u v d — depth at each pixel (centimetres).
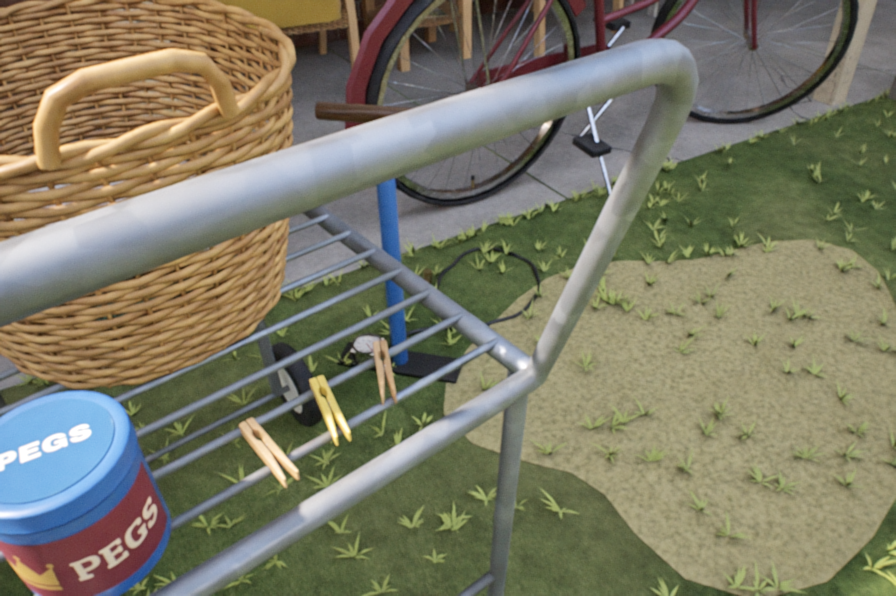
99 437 39.9
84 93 37.9
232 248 53.8
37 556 37.8
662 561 104.1
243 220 21.0
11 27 73.7
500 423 127.9
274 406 132.7
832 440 122.5
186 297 53.1
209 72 42.1
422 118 24.5
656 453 119.5
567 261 171.9
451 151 25.5
